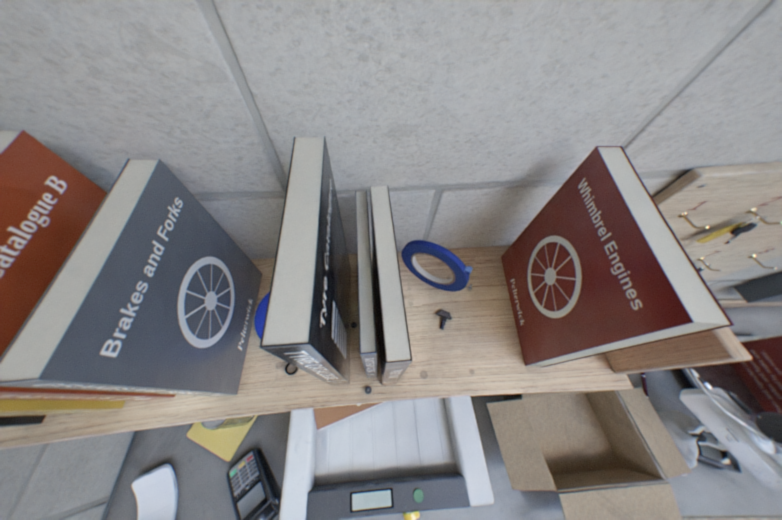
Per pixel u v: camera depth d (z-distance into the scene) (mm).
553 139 345
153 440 810
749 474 805
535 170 388
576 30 249
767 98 329
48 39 234
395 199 417
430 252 424
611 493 668
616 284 283
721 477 799
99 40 234
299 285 192
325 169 262
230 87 266
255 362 441
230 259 407
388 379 352
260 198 398
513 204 450
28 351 193
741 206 471
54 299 211
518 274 474
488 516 738
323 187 246
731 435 697
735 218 502
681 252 251
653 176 425
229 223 442
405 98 284
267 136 315
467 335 467
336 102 282
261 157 335
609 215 296
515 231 523
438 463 617
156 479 743
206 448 799
